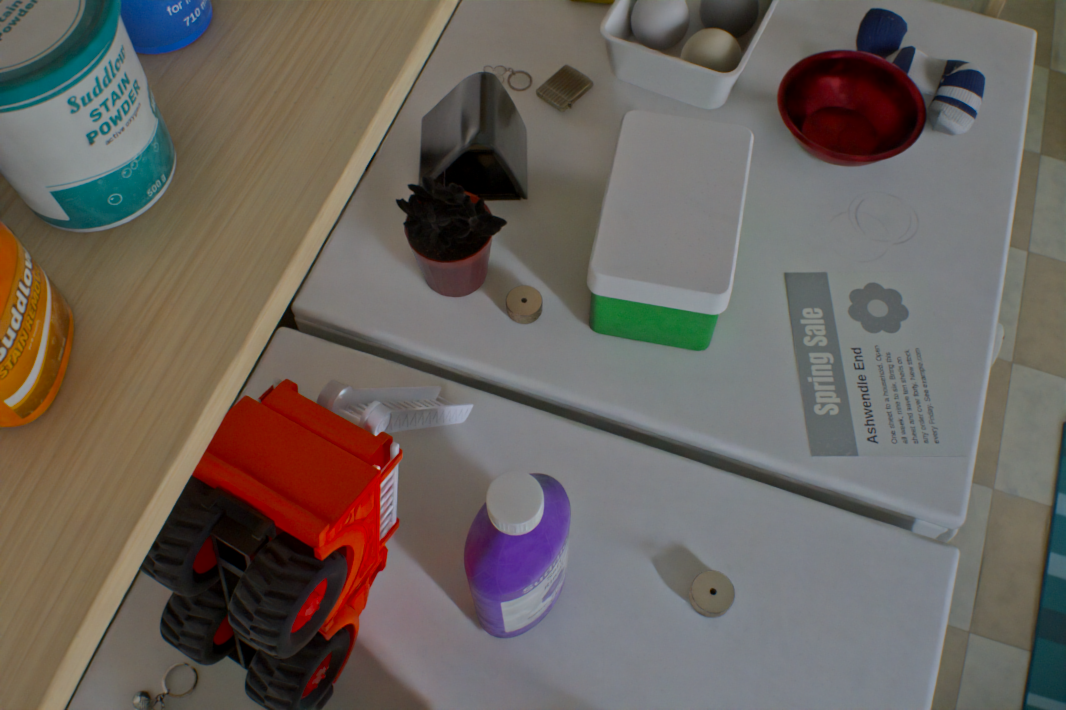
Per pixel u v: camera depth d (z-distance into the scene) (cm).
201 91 62.8
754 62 119.7
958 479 93.4
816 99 115.6
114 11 48.8
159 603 88.9
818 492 96.3
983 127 114.3
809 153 110.2
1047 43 253.9
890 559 89.8
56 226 57.4
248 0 66.8
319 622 71.2
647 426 97.5
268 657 74.7
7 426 51.0
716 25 117.3
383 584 89.4
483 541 71.7
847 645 86.1
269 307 55.2
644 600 88.3
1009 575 186.4
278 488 67.8
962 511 91.9
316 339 102.1
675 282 90.6
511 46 121.7
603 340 101.3
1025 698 174.6
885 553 90.1
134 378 52.9
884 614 87.4
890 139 112.1
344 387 76.0
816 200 109.6
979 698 175.5
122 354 53.6
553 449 95.5
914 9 123.8
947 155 112.3
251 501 66.9
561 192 110.7
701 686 84.7
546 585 78.2
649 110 116.3
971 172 111.1
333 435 71.2
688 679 85.0
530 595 76.6
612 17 114.2
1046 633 180.2
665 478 93.9
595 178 111.6
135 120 53.7
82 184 53.7
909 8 123.9
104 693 85.0
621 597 88.5
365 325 102.7
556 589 83.7
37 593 47.2
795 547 90.5
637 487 93.5
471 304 103.7
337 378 99.7
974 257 105.6
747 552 90.3
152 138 55.9
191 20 63.6
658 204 94.9
